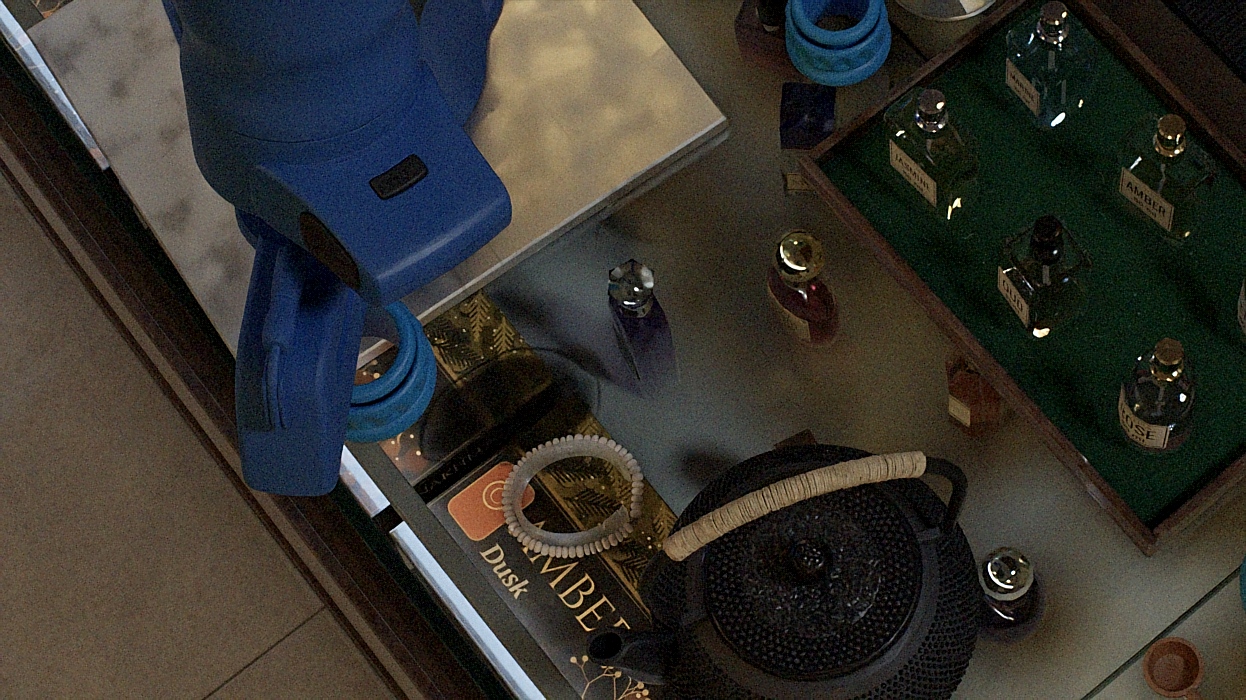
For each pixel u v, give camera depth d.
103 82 1.588
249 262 1.531
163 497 2.442
